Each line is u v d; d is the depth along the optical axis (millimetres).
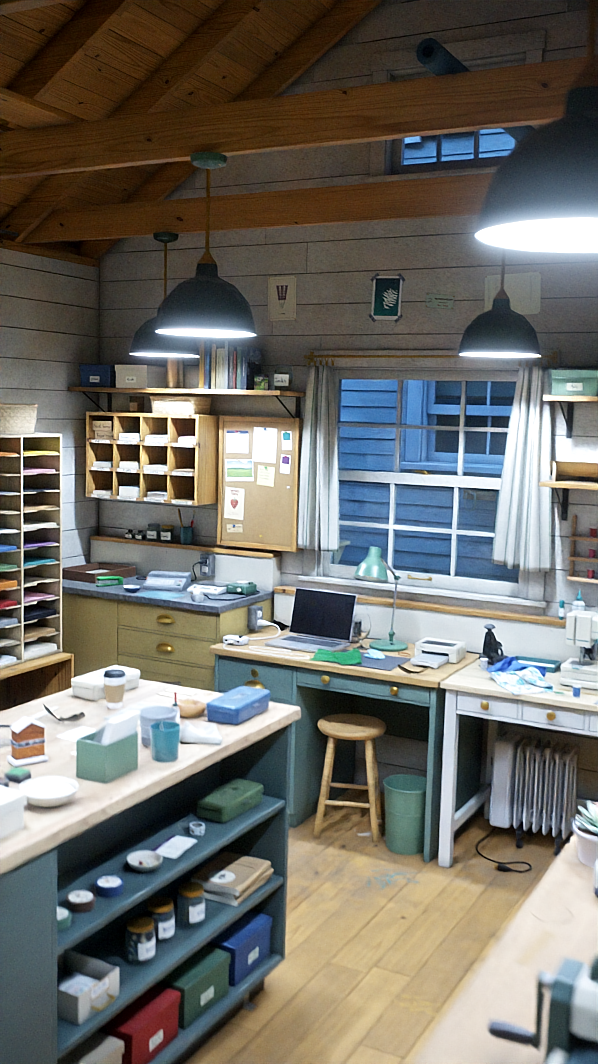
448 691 4066
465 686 4010
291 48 4751
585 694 3928
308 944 3517
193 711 3009
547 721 3895
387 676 4159
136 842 2834
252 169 4956
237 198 4353
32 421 4676
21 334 4962
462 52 4425
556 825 4280
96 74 4278
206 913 2953
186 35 4331
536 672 4061
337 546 4797
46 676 4928
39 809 2310
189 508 5299
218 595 4881
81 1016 2412
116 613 4913
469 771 4550
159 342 4471
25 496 4894
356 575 4349
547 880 1978
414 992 3243
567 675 4030
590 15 1499
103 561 5484
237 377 4906
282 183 4890
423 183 3975
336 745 4551
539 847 4357
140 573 5379
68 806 2332
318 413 4808
